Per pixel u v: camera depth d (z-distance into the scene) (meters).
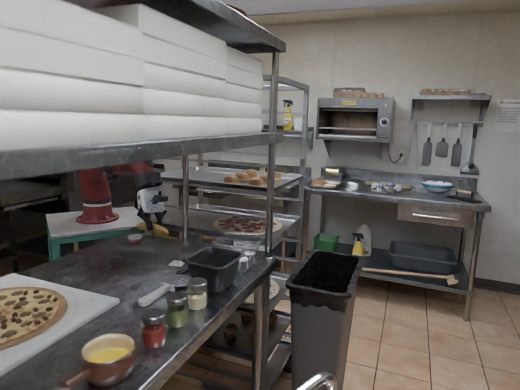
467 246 3.438
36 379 0.789
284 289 2.004
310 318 1.624
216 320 1.068
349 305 1.743
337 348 1.614
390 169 3.584
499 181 3.265
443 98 3.056
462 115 3.292
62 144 0.557
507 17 3.066
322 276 2.064
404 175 3.519
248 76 1.261
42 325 0.955
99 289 1.201
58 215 2.034
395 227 3.649
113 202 3.485
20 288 1.147
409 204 2.853
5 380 0.783
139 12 0.717
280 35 3.778
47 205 3.125
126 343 0.847
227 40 1.332
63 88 0.552
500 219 3.307
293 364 1.706
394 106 3.296
